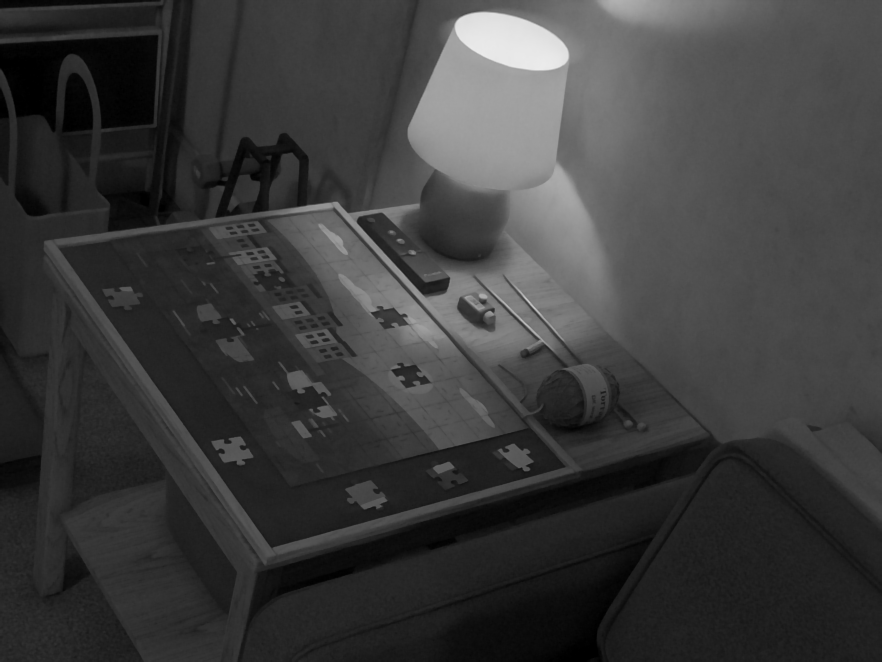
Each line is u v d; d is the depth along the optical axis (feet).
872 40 5.364
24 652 7.092
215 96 9.540
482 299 6.518
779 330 6.055
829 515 5.064
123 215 9.626
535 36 6.523
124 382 5.717
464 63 6.183
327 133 8.538
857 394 5.800
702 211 6.253
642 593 5.592
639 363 6.801
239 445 5.494
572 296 7.081
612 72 6.502
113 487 8.058
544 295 6.804
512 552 5.467
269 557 5.091
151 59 9.327
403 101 7.846
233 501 5.246
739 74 5.912
